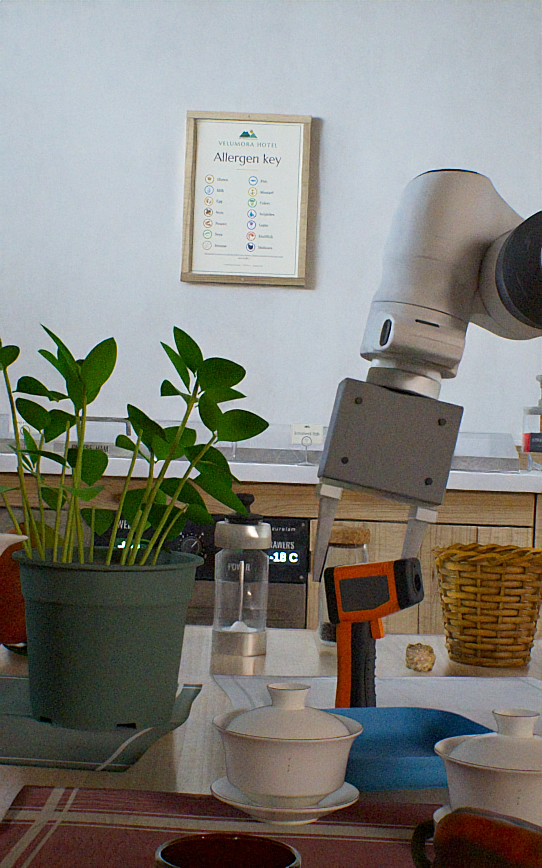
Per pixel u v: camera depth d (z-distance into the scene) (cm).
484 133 412.8
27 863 86.7
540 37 413.0
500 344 413.0
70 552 131.3
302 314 412.0
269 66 411.7
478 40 412.7
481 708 139.2
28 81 410.6
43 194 410.7
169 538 130.0
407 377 128.9
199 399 121.1
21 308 410.7
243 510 120.6
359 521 344.7
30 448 130.8
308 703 138.2
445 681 152.8
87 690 122.5
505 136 412.9
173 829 94.8
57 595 122.3
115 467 339.4
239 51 411.6
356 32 412.1
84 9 410.8
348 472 128.8
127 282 411.2
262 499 344.0
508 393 413.1
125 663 122.7
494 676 157.4
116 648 122.3
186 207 409.8
